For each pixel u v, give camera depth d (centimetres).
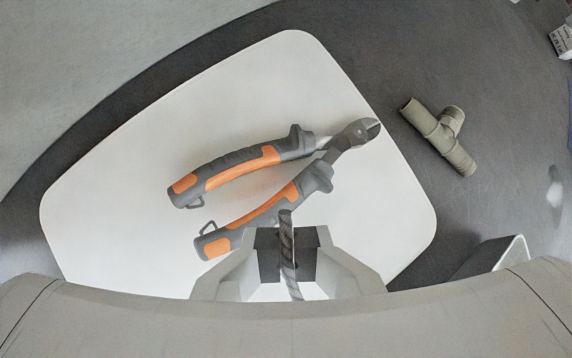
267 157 17.4
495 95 24.3
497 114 23.9
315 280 8.9
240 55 20.6
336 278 7.5
